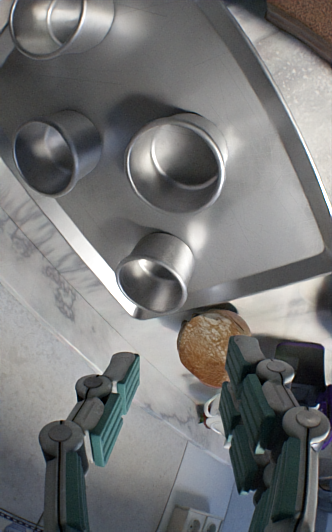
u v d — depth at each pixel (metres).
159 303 0.330
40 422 0.353
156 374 0.520
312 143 0.211
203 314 0.342
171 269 0.274
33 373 0.376
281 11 0.113
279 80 0.189
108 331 0.471
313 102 0.190
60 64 0.229
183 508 0.444
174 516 0.436
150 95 0.228
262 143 0.224
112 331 0.478
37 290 0.396
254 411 0.081
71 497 0.055
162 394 0.513
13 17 0.159
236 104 0.211
